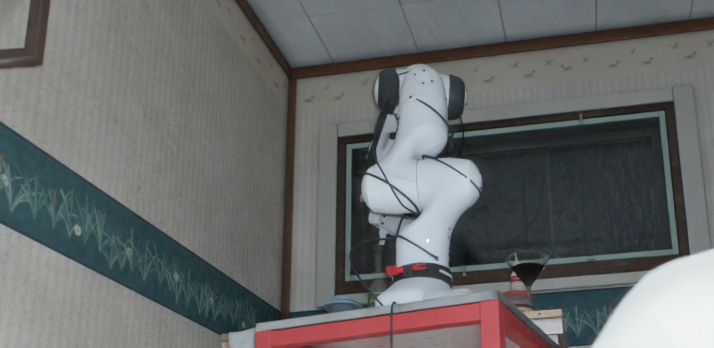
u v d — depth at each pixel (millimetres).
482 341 1210
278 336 1347
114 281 1668
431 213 1510
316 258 2600
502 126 2622
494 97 2661
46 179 1474
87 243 1585
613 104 2570
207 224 2105
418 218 1514
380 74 1736
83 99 1603
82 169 1585
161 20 1936
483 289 2481
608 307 2421
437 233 1511
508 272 2491
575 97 2598
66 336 1501
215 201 2161
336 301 2043
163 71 1929
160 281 1850
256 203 2438
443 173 1526
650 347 495
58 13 1542
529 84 2653
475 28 2620
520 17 2572
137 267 1758
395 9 2512
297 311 2579
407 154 1563
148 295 1795
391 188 1533
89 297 1579
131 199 1752
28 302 1404
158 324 1829
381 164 1560
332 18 2545
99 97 1658
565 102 2598
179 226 1956
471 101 2671
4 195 1363
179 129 1989
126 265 1716
